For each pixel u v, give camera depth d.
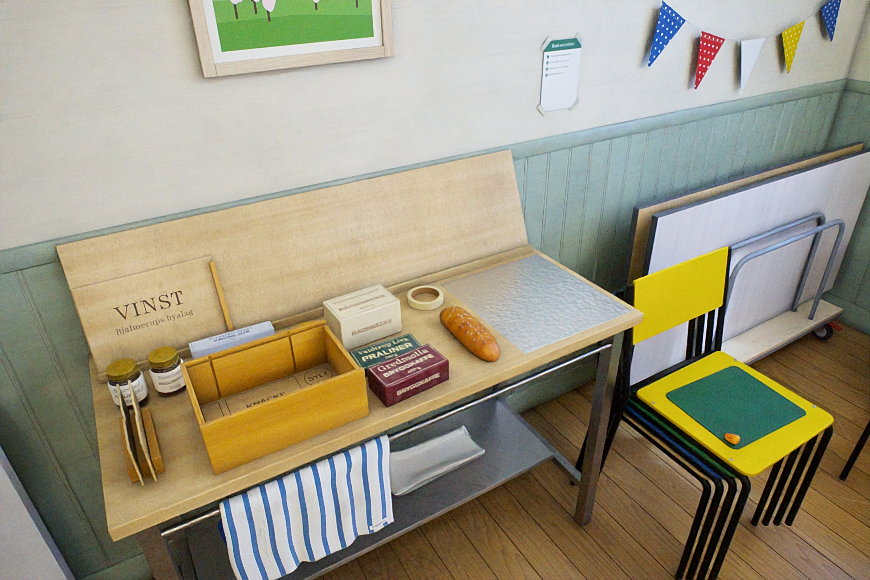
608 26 1.828
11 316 1.309
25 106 1.158
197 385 1.224
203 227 1.423
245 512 1.154
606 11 1.799
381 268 1.648
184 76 1.284
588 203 2.129
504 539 1.935
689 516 1.993
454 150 1.735
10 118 1.154
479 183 1.776
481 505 2.057
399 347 1.391
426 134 1.663
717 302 1.834
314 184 1.553
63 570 1.366
